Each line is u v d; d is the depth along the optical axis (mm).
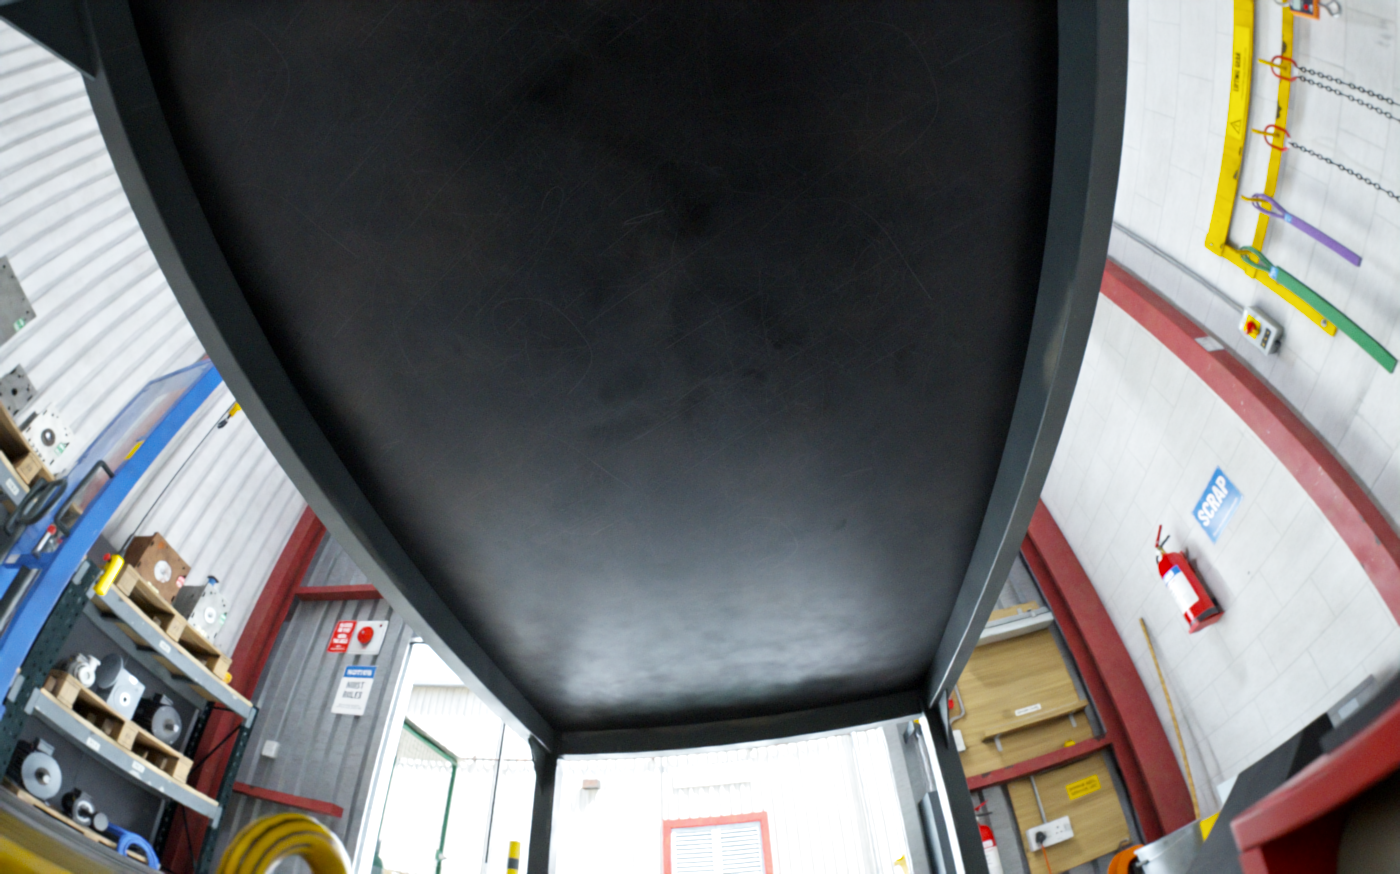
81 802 1433
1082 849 1792
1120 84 375
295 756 2967
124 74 352
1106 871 1662
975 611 927
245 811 2615
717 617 1015
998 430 741
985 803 2177
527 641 1069
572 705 1270
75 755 1726
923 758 2462
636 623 1024
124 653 2348
